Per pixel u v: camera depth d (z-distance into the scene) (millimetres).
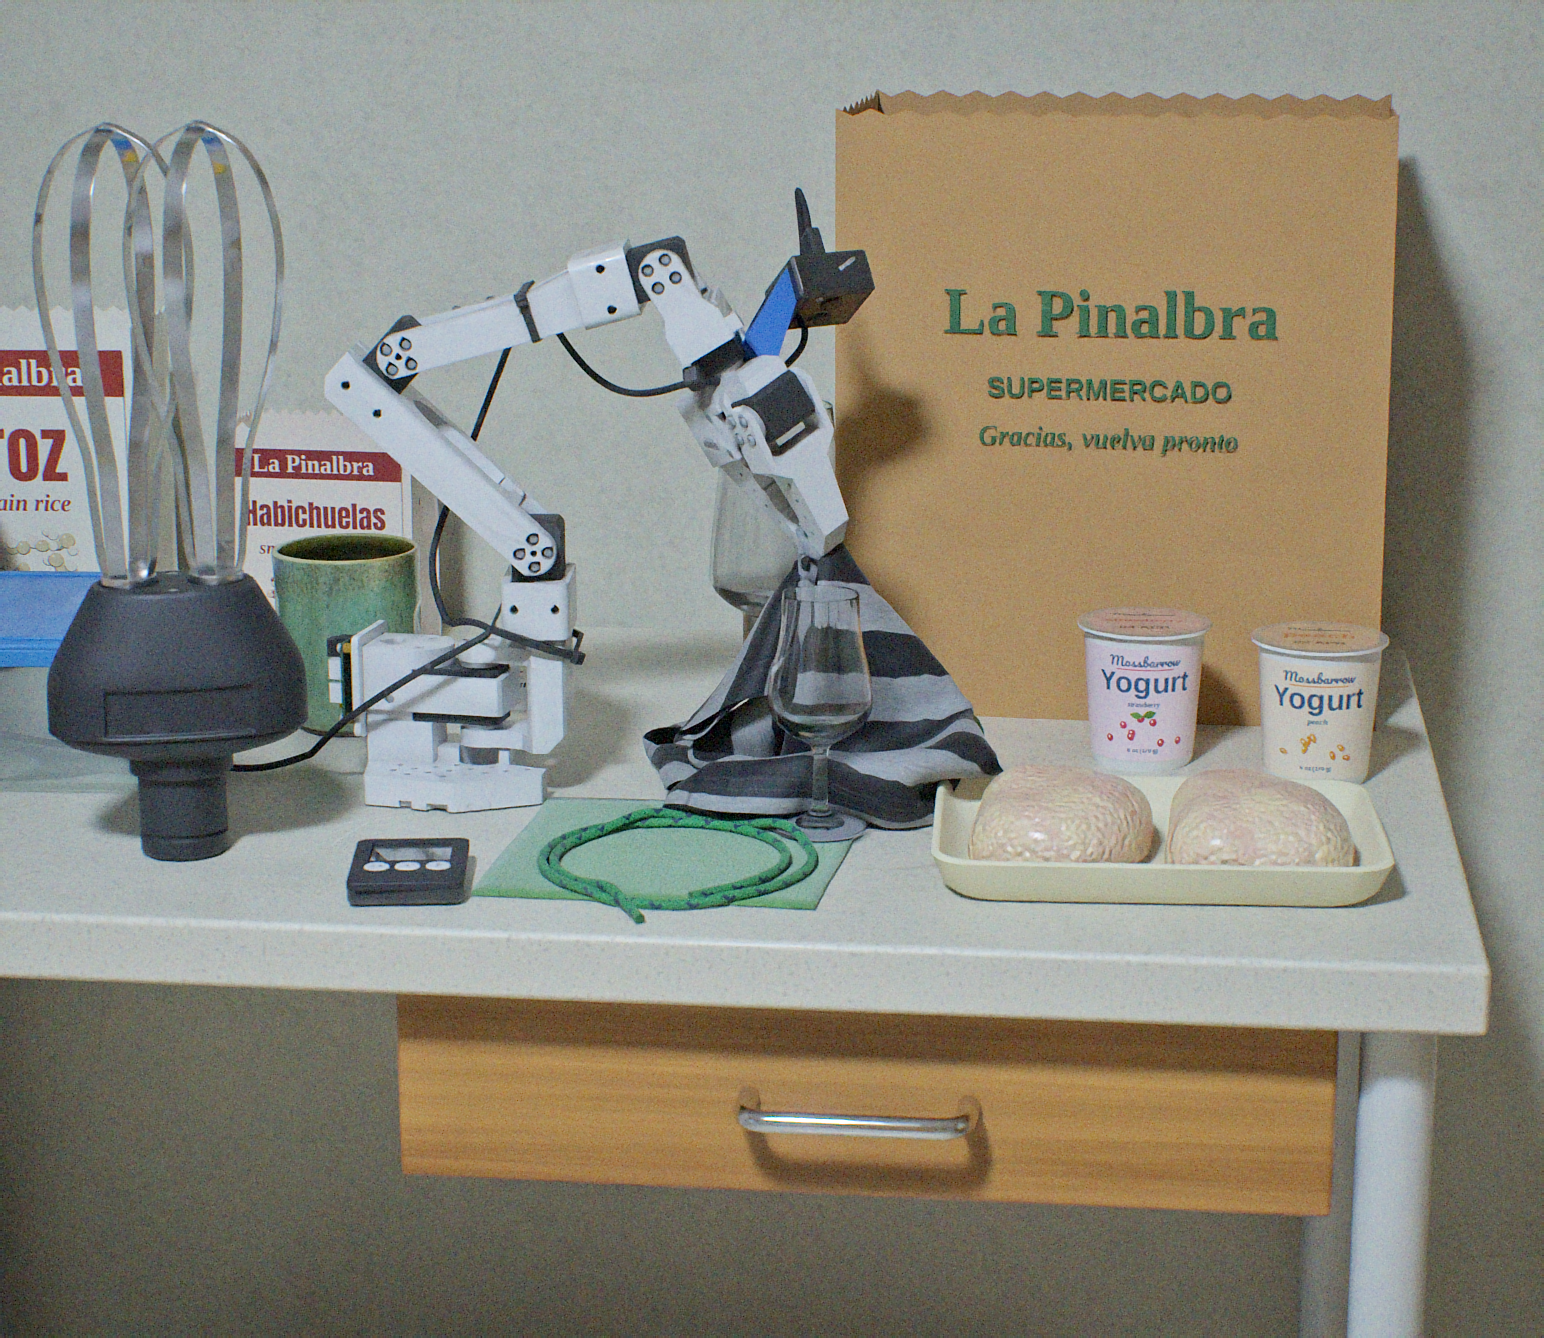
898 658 1620
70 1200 2168
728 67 1942
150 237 1507
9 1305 2192
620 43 1947
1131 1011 1396
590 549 2021
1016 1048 1438
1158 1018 1396
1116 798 1490
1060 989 1398
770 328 1598
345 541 1785
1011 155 1714
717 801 1565
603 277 1557
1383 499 1725
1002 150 1714
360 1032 2114
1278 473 1731
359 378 1571
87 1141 2156
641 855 1527
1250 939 1411
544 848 1520
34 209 2015
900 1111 1452
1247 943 1405
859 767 1556
